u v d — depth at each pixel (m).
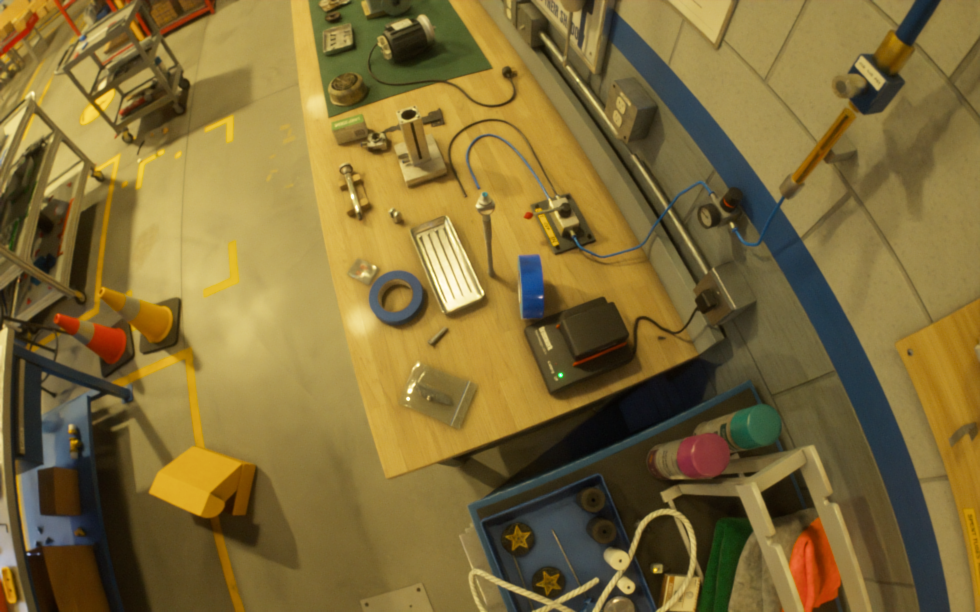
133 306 1.660
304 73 1.279
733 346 0.841
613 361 0.859
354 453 1.703
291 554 1.544
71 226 1.903
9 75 3.566
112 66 2.027
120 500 1.580
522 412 0.874
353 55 1.297
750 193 0.641
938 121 0.289
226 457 1.600
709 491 0.587
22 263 1.437
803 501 0.690
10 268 1.395
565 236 1.012
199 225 2.136
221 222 2.136
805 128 0.480
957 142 0.276
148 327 1.770
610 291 0.968
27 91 3.183
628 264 0.993
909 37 0.240
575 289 0.971
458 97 1.201
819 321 0.580
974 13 0.184
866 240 0.449
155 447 1.687
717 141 0.668
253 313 1.933
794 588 0.406
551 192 1.067
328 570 1.526
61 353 1.857
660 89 0.757
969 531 0.326
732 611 0.580
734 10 0.496
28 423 1.053
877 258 0.440
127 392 1.760
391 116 1.178
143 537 1.524
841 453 0.593
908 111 0.321
